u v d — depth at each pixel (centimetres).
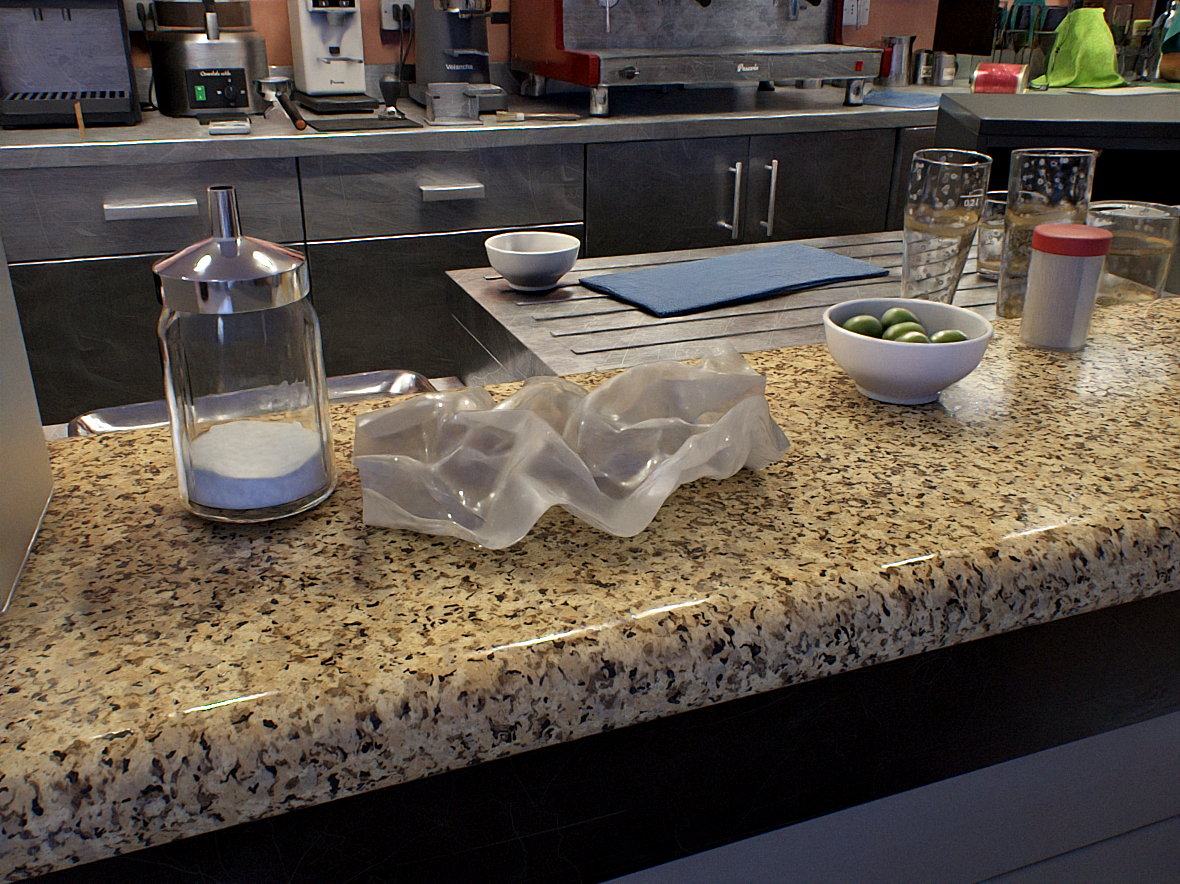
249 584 41.7
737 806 46.0
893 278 108.2
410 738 35.6
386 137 210.8
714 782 44.9
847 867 52.0
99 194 198.3
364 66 264.3
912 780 49.7
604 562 43.4
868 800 49.1
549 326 93.4
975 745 50.5
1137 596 47.0
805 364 66.1
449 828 40.5
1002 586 44.0
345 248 218.4
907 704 47.6
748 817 46.5
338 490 49.4
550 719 37.4
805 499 48.8
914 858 53.7
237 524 46.3
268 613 39.8
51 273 200.3
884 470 51.8
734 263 112.0
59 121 210.0
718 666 39.5
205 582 41.8
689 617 40.0
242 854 37.5
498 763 40.2
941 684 47.9
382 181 216.1
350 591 41.3
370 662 37.0
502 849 41.9
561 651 38.1
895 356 56.6
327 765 34.7
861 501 48.7
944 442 55.0
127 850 33.2
